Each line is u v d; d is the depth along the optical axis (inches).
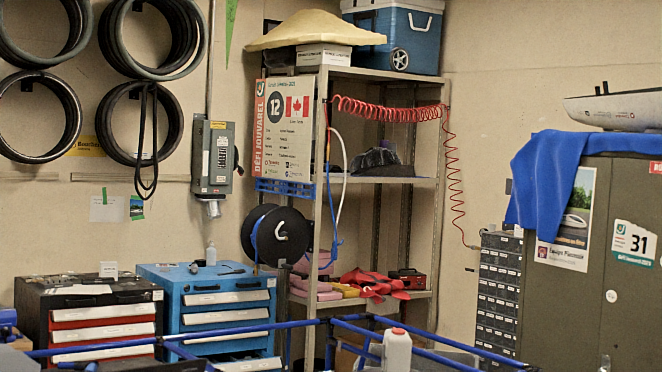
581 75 162.47
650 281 127.38
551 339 143.15
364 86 218.37
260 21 197.37
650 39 149.98
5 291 166.08
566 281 140.62
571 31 164.48
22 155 157.38
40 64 156.93
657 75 148.80
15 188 165.68
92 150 174.78
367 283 185.33
